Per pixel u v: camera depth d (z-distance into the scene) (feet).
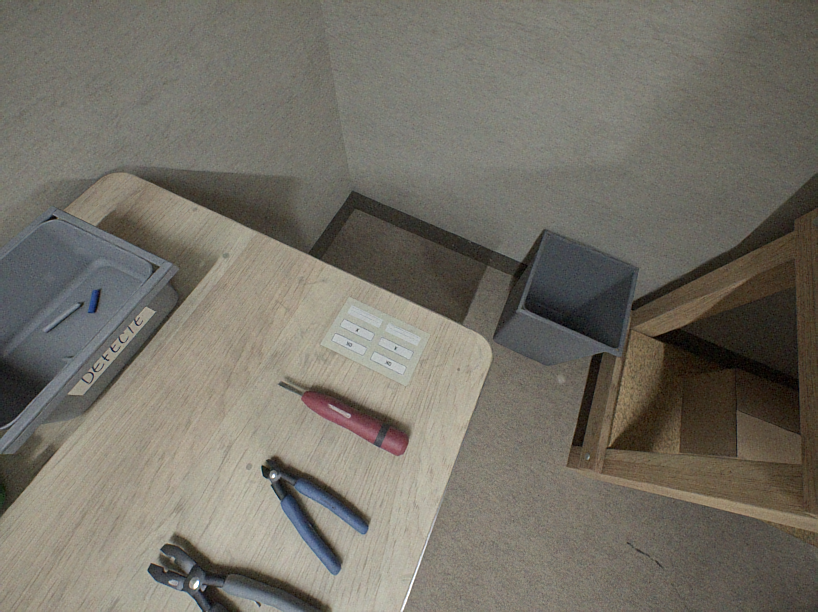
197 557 0.994
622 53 1.860
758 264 2.223
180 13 1.559
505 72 2.203
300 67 2.420
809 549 3.247
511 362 3.776
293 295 1.344
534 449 3.427
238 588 0.932
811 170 1.951
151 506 1.035
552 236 3.074
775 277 2.165
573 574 3.032
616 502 3.287
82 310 1.252
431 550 3.029
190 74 1.715
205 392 1.176
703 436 2.722
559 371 3.773
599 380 3.341
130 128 1.564
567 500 3.264
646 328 3.236
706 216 2.454
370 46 2.454
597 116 2.190
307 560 1.008
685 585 3.060
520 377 3.715
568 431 3.521
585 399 3.667
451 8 2.029
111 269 1.325
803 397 1.572
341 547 1.026
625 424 2.953
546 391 3.672
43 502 1.023
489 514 3.171
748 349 3.495
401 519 1.065
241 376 1.206
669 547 3.169
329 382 1.218
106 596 0.947
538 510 3.212
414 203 3.822
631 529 3.205
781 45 1.588
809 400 1.544
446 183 3.320
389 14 2.211
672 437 2.936
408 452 1.143
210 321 1.278
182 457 1.093
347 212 4.293
